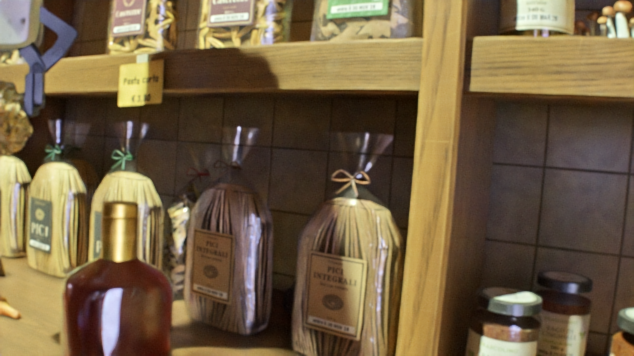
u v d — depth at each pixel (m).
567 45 0.365
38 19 0.411
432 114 0.405
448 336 0.466
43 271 0.752
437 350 0.409
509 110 0.625
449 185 0.399
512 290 0.466
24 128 0.411
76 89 0.636
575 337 0.504
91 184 0.893
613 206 0.567
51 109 1.012
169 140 0.897
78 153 1.023
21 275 0.731
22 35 0.395
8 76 0.718
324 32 0.511
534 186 0.611
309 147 0.762
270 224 0.593
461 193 0.449
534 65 0.377
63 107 1.038
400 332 0.421
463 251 0.490
